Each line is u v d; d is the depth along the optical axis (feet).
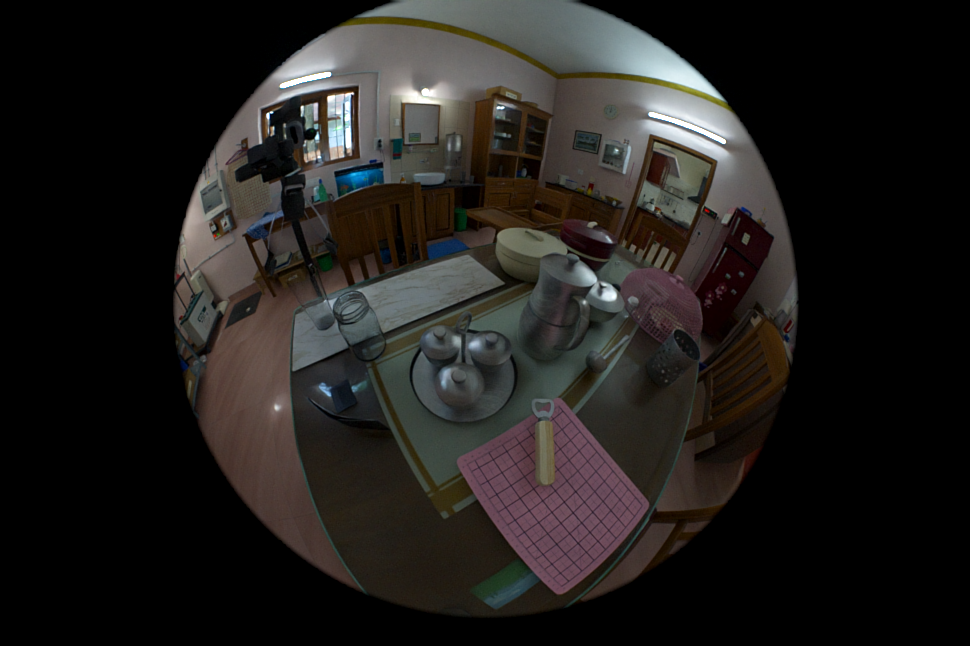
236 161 2.020
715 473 1.500
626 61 3.072
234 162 1.972
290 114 0.873
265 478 1.244
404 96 4.745
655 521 0.801
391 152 6.068
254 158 0.564
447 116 6.248
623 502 0.576
